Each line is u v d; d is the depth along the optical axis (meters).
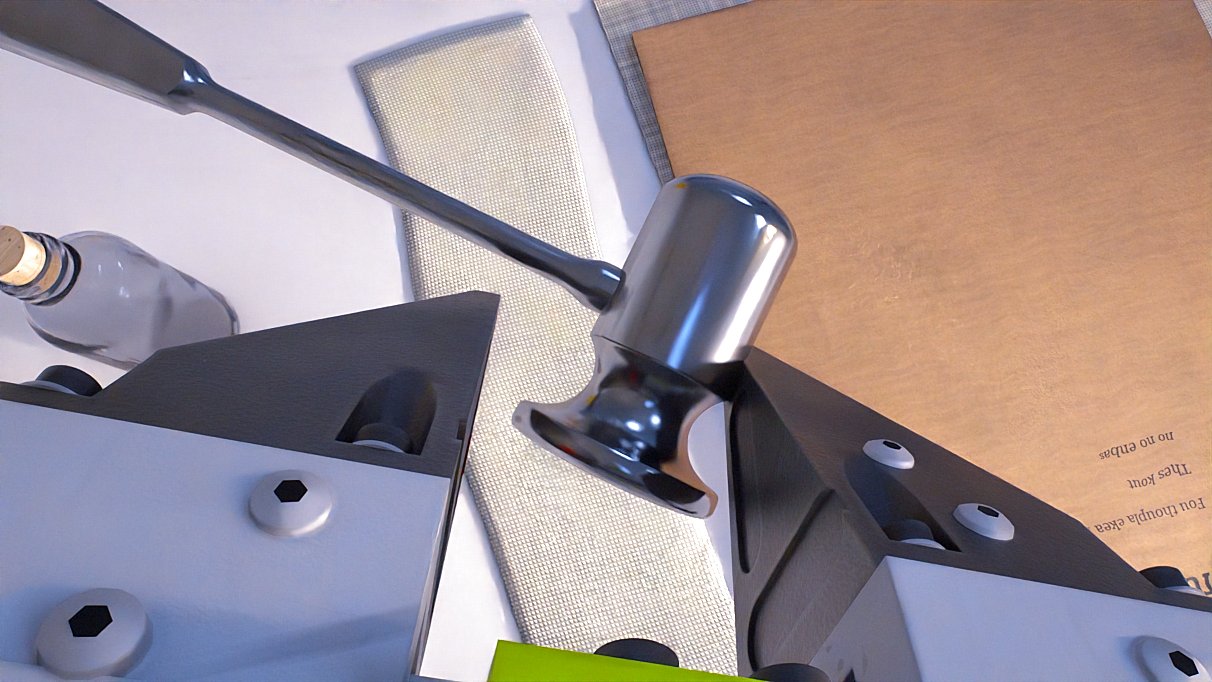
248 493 0.062
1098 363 0.294
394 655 0.055
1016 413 0.291
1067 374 0.293
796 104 0.323
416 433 0.083
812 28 0.331
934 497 0.090
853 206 0.312
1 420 0.062
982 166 0.313
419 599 0.058
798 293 0.306
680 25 0.334
